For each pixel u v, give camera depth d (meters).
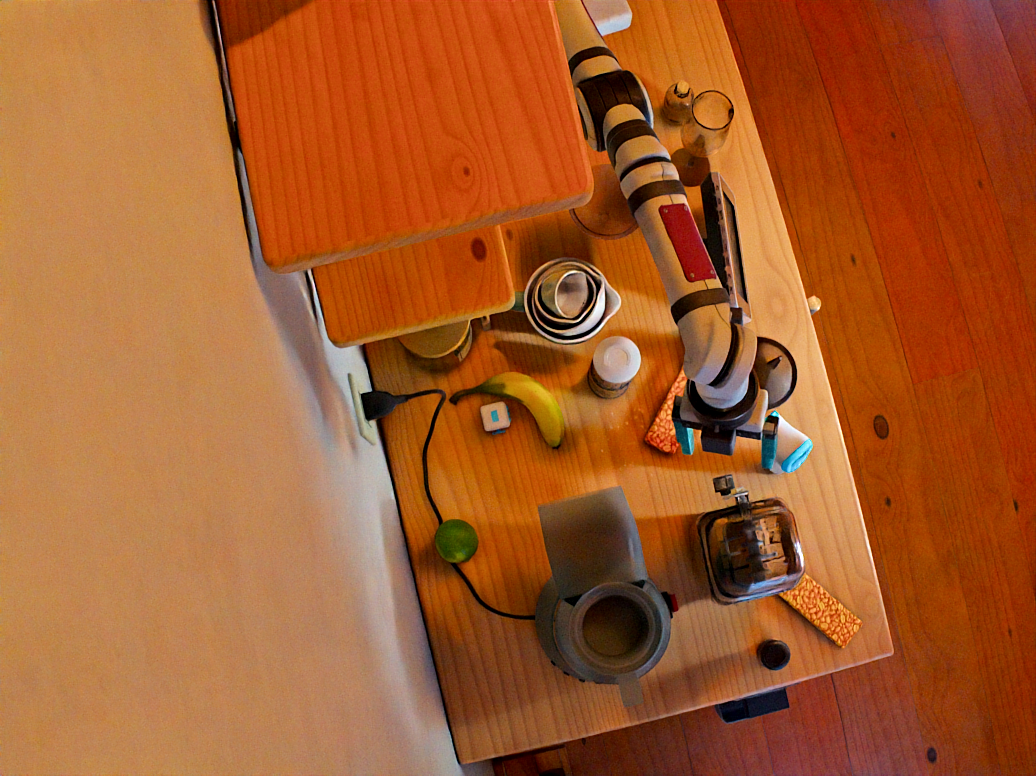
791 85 2.618
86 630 0.363
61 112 0.454
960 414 2.502
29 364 0.368
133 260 0.527
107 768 0.347
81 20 0.506
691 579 1.541
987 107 2.614
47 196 0.419
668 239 1.077
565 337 1.573
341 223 0.850
